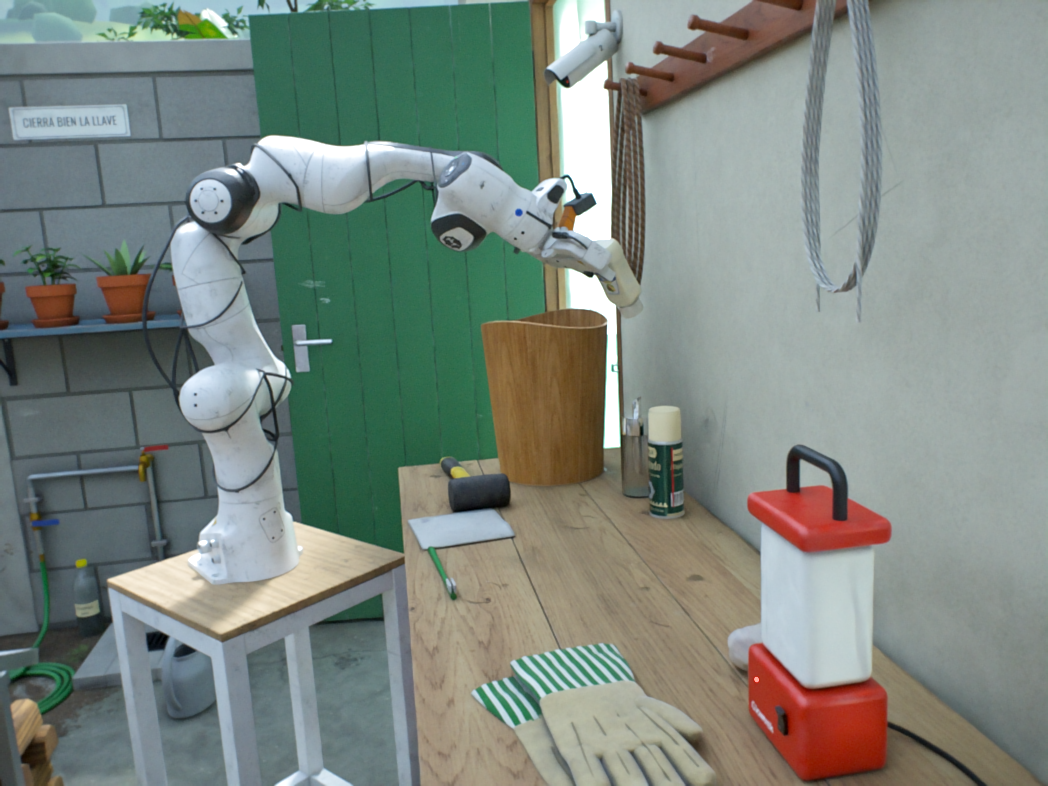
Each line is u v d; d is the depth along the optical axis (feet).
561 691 2.694
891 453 3.018
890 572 3.087
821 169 3.333
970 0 2.440
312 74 8.690
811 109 3.034
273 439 5.076
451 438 9.409
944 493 2.741
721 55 4.040
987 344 2.487
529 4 8.639
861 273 2.761
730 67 3.973
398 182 8.905
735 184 4.145
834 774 2.320
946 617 2.784
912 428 2.883
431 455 9.437
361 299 9.110
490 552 4.148
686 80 4.511
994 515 2.517
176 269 4.756
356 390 9.283
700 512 4.565
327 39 8.635
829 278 3.055
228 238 4.785
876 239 3.001
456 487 4.717
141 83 9.222
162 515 10.032
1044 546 2.330
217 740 7.571
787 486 2.489
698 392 4.885
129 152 9.313
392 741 7.411
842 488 2.209
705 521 4.421
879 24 2.880
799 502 2.390
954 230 2.589
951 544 2.727
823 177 3.323
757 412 4.109
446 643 3.233
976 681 2.661
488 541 4.300
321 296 9.092
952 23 2.522
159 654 8.948
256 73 8.673
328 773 6.250
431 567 3.997
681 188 4.886
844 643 2.290
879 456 3.095
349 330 9.165
